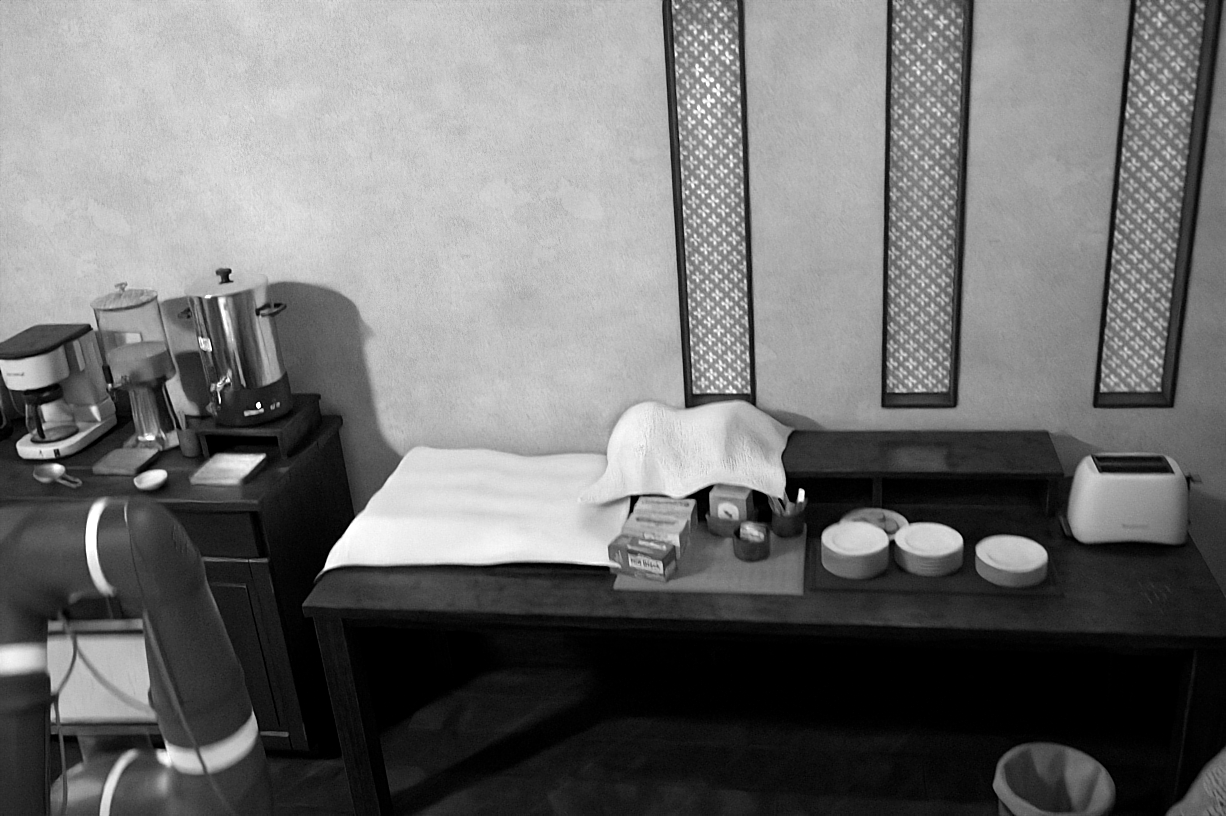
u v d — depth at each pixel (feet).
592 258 10.150
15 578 4.047
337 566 9.602
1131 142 9.220
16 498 9.986
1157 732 10.342
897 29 9.191
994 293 9.649
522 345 10.606
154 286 11.041
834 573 8.878
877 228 9.605
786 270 9.885
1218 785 7.453
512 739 10.955
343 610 9.032
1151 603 8.197
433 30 9.598
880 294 9.824
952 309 9.984
